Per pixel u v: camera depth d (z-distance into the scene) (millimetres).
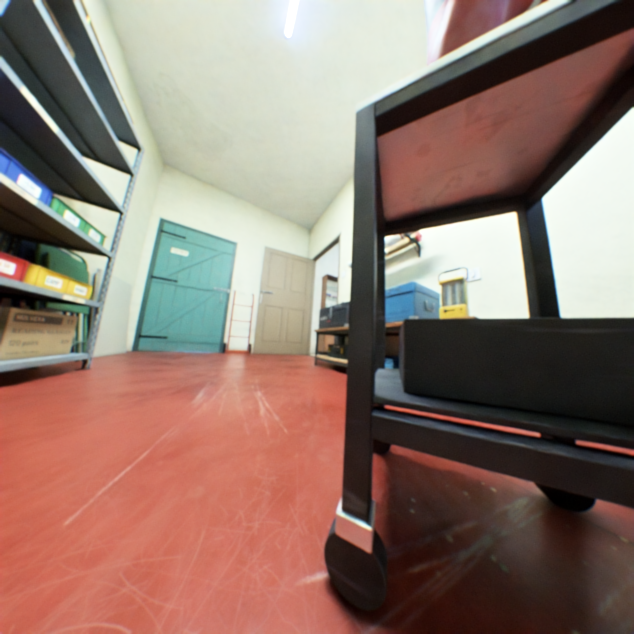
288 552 196
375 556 154
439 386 189
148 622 138
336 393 873
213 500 255
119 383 791
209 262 2673
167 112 1832
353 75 1517
